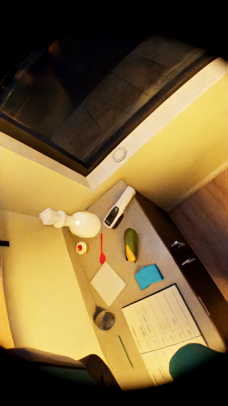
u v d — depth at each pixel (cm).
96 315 71.2
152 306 59.8
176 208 153.5
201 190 144.2
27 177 63.7
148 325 58.6
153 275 61.3
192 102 64.5
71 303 67.5
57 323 56.8
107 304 70.1
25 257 65.1
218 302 79.9
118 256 75.0
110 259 77.1
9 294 50.9
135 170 88.8
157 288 61.8
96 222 81.3
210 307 61.4
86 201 92.3
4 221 67.8
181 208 150.8
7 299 49.3
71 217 74.1
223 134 95.8
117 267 73.9
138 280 64.2
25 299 54.0
